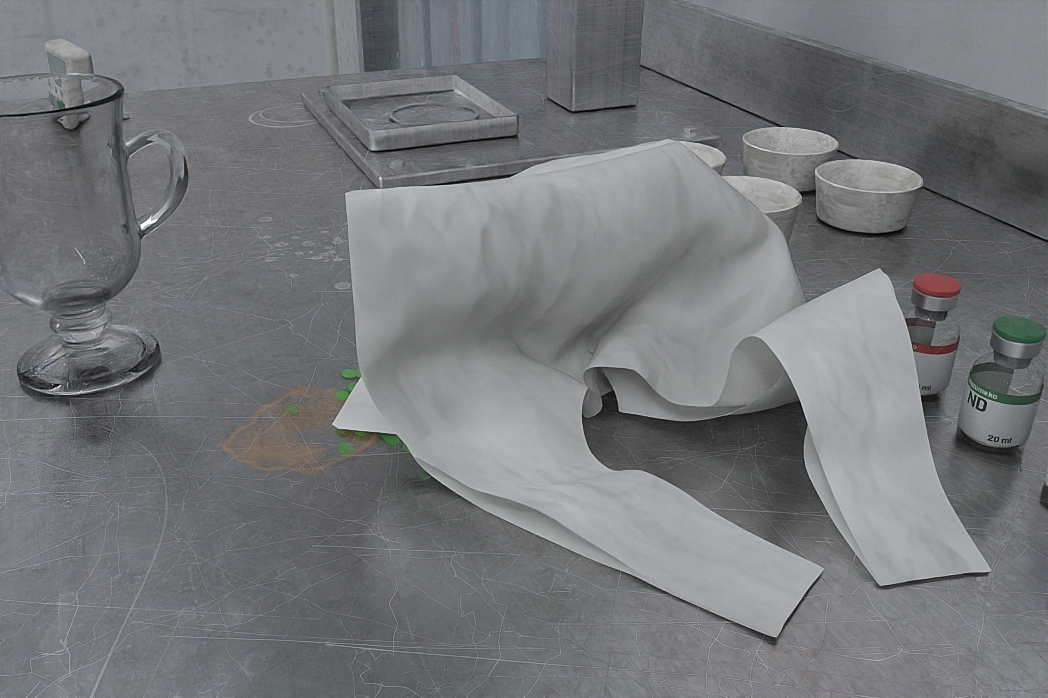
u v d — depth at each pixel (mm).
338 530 404
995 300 597
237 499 421
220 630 354
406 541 398
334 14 2807
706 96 1018
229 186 768
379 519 410
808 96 878
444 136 822
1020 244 674
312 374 514
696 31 1021
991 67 794
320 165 815
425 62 2978
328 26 2823
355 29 2629
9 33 2532
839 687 333
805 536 402
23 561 386
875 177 729
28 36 2551
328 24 2821
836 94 844
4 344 541
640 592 373
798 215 720
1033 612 364
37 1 2525
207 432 466
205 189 762
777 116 923
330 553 391
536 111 918
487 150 813
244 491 426
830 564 387
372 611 363
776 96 919
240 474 437
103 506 416
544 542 398
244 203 736
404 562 387
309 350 537
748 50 946
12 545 394
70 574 380
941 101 741
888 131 796
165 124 917
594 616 361
